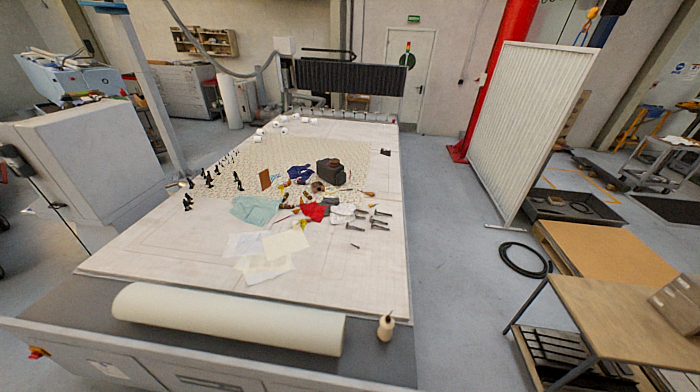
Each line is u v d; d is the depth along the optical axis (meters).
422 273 2.411
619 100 4.819
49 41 5.939
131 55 2.760
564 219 2.949
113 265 1.424
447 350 1.835
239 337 1.077
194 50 5.372
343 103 5.820
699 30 4.289
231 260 1.490
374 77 3.912
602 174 4.112
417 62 4.921
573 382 1.552
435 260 2.556
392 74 3.871
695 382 1.562
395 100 5.384
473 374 1.712
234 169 2.413
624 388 1.537
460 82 4.973
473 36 4.545
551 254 2.668
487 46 4.619
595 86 4.743
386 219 1.875
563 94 2.262
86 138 1.614
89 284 1.353
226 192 2.081
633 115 5.151
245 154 2.699
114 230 1.876
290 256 1.532
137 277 1.372
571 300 1.382
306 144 2.999
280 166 2.504
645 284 2.185
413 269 2.447
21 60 4.699
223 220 1.787
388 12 4.534
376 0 4.460
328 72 3.974
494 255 2.649
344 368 1.071
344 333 1.194
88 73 3.866
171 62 5.318
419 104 5.363
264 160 2.599
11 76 5.493
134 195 1.980
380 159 2.741
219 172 2.324
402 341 1.175
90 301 1.273
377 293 1.345
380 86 3.988
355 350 1.133
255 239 1.642
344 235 1.711
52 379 1.588
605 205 3.132
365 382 1.012
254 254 1.532
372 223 1.765
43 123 1.409
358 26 4.717
